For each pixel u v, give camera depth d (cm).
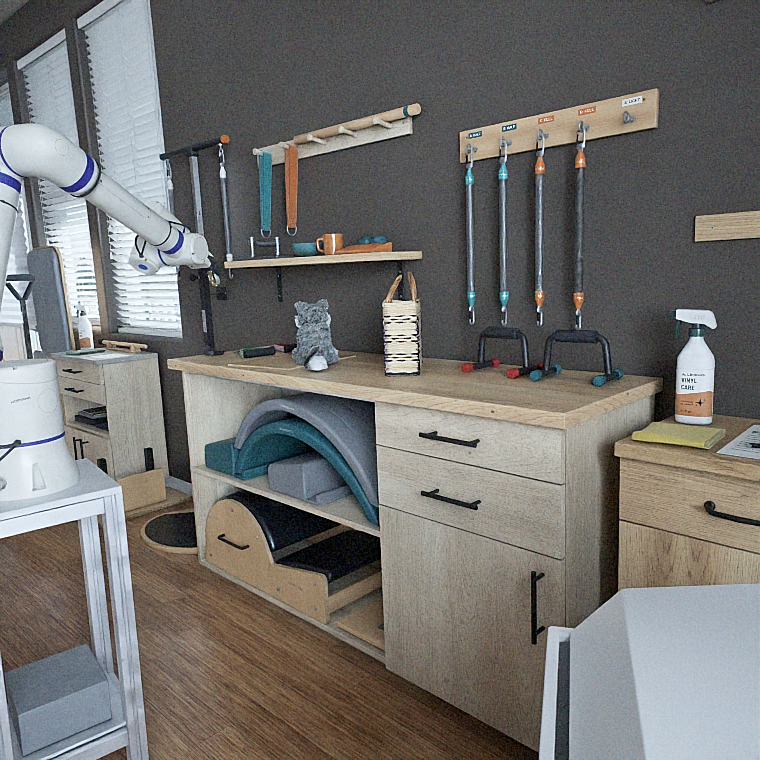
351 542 234.4
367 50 225.9
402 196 224.4
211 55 288.5
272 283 282.3
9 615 240.5
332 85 240.0
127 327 406.3
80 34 377.7
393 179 226.2
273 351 249.0
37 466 145.6
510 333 182.2
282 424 216.0
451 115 205.8
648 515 140.6
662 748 46.5
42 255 399.5
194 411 255.1
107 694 157.5
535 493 145.3
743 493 126.9
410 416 168.4
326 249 235.2
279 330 283.8
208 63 290.9
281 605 226.9
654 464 138.0
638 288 172.9
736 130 152.2
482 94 197.0
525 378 177.0
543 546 145.9
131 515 330.0
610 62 169.7
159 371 365.7
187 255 208.2
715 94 154.2
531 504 146.5
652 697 51.9
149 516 332.5
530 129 185.7
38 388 143.8
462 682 169.3
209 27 286.5
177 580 261.3
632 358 176.7
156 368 361.3
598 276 180.0
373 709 180.5
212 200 304.7
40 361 148.3
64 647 217.9
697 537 134.2
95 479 154.4
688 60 157.1
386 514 180.1
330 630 209.2
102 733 154.4
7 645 220.9
